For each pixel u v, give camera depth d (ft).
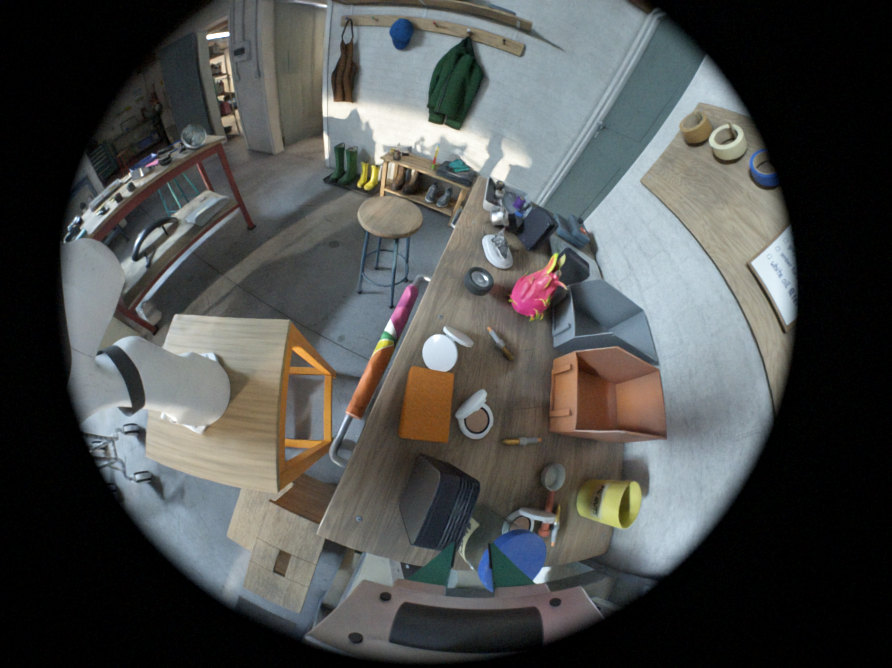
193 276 3.366
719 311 0.621
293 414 2.767
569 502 0.720
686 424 0.603
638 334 1.194
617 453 0.919
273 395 1.112
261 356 1.219
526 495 0.740
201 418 0.766
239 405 0.996
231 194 5.084
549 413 1.005
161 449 0.570
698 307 0.802
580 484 0.787
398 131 5.256
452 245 1.598
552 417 0.983
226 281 3.596
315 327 3.685
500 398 1.024
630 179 1.825
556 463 0.856
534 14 1.809
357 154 6.245
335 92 4.430
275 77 4.886
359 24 2.719
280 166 6.474
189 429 0.760
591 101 2.885
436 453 0.811
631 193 1.789
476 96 3.885
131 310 1.774
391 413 0.872
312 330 3.637
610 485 0.628
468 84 3.562
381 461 0.743
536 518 0.547
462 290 1.371
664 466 0.592
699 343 0.728
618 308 1.332
